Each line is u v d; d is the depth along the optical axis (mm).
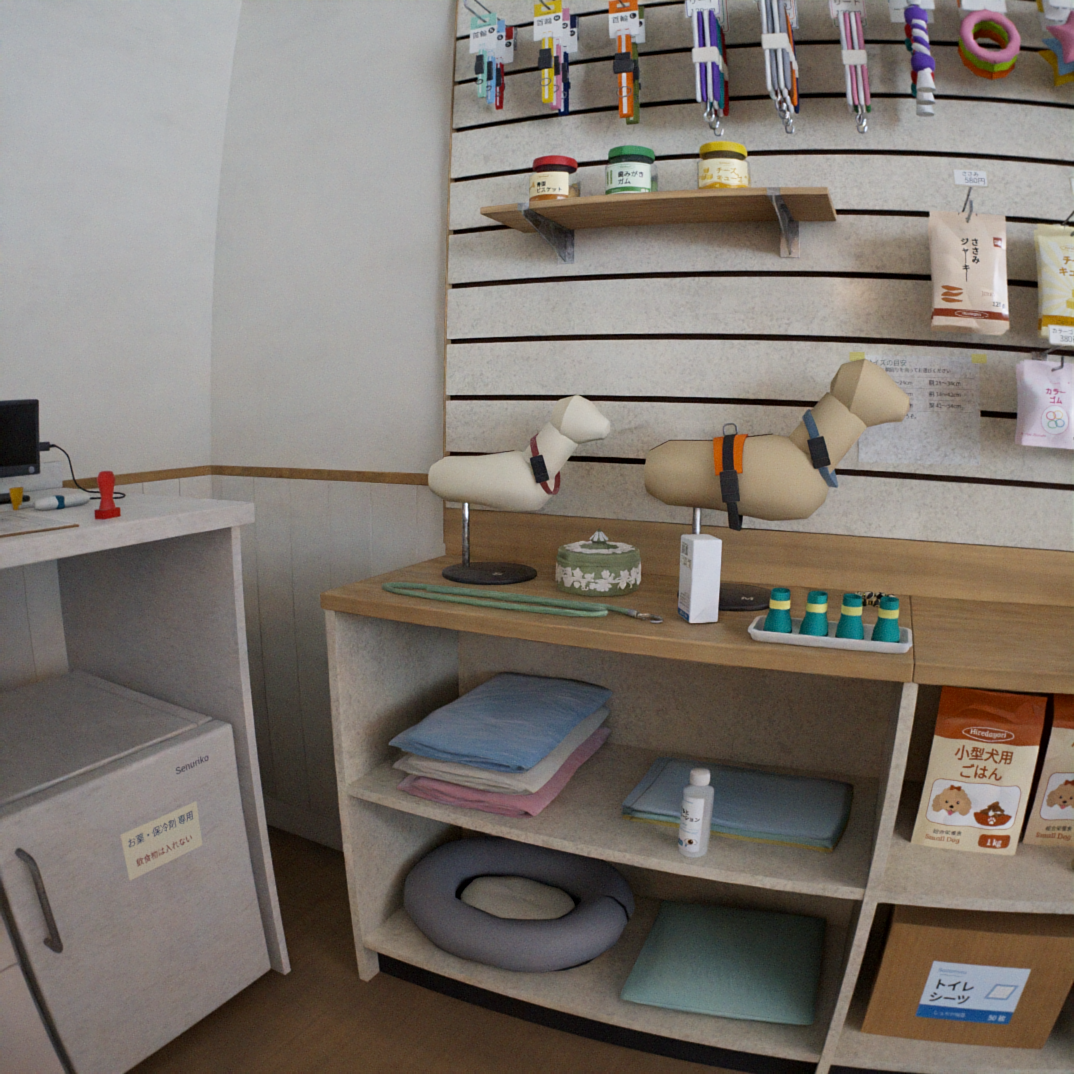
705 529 1265
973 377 1064
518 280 1364
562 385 1337
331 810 1701
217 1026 1066
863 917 879
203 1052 995
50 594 1338
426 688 1398
